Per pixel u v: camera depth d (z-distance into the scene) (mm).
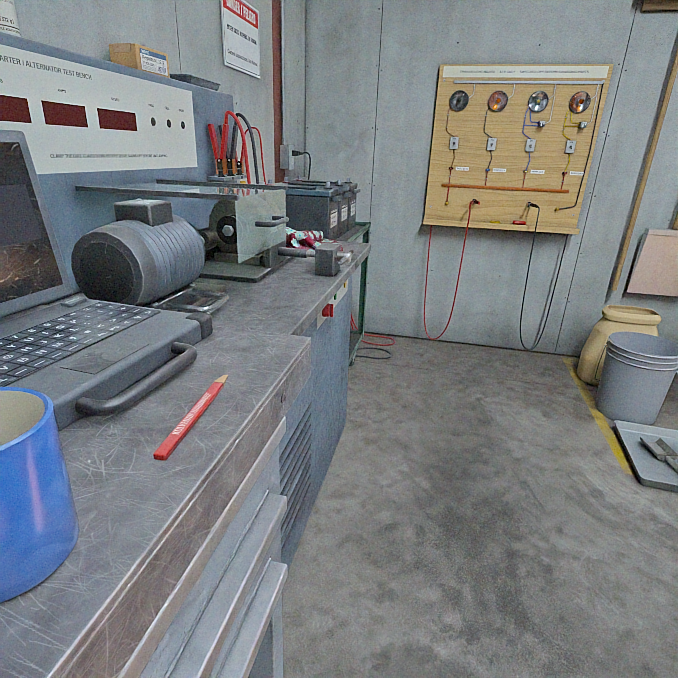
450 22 2356
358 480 1708
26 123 806
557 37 2279
